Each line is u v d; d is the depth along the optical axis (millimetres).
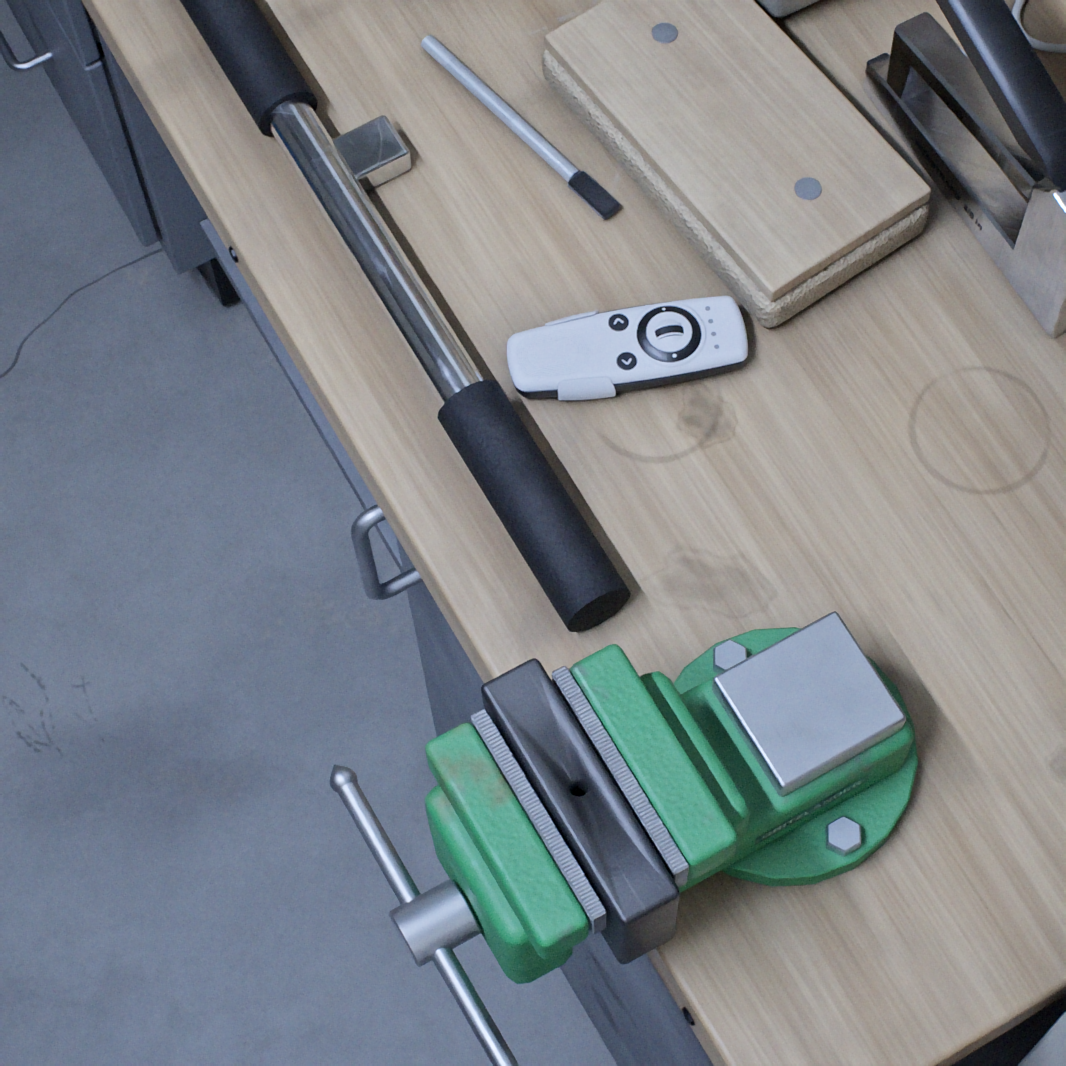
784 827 1048
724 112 1196
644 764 968
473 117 1248
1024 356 1181
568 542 1108
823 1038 1044
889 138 1236
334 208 1195
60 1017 1961
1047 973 1052
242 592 2117
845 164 1181
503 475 1125
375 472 1165
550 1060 1937
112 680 2085
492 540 1148
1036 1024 1430
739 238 1165
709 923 1067
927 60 1162
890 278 1201
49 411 2197
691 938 1065
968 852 1077
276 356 2026
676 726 996
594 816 954
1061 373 1177
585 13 1223
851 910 1068
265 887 2004
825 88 1200
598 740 971
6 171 2309
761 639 1106
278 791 2039
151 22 1281
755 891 1073
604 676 984
